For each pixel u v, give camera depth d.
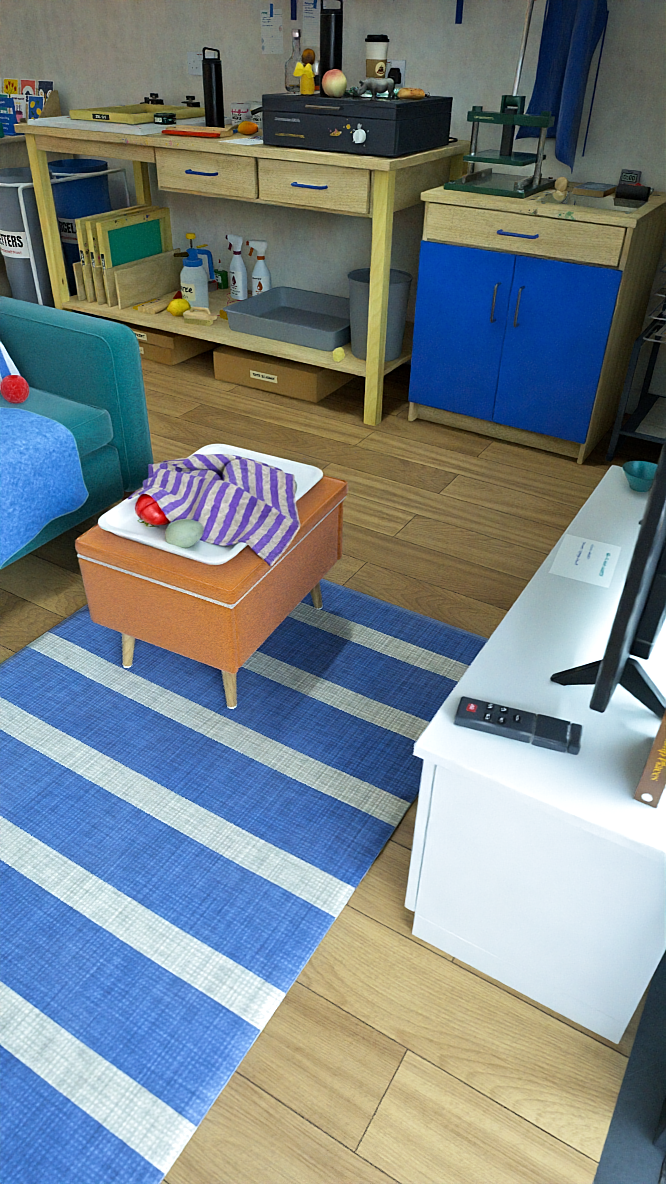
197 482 1.668
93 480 2.102
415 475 2.680
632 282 2.548
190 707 1.749
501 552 2.299
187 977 1.251
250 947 1.293
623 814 0.981
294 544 1.680
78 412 2.017
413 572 2.206
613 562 1.444
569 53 2.526
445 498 2.554
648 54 2.548
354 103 2.448
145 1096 1.108
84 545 1.618
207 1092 1.114
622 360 2.820
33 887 1.378
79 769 1.598
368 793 1.558
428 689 1.806
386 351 2.969
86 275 3.475
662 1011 1.224
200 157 2.798
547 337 2.594
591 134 2.746
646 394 3.025
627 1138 1.080
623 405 2.694
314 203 2.663
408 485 2.621
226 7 3.181
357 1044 1.182
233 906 1.355
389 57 2.960
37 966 1.262
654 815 0.980
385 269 2.677
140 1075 1.131
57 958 1.274
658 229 2.642
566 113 2.604
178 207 3.782
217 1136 1.078
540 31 2.670
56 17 3.605
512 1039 1.192
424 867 1.215
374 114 2.434
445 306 2.722
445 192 2.580
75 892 1.372
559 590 1.369
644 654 1.093
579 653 1.232
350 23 2.970
